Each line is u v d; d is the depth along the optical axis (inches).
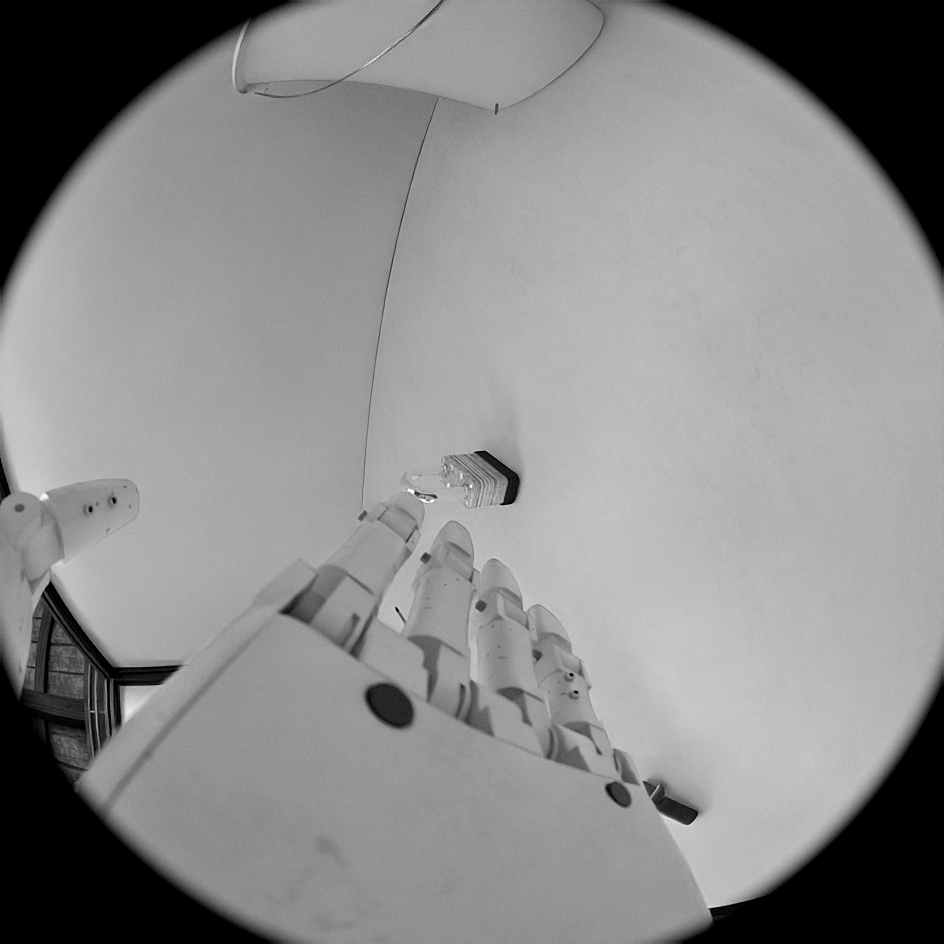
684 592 6.30
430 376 14.77
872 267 1.99
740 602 5.19
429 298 14.30
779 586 4.50
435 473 10.62
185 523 18.50
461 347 12.53
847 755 1.97
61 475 10.62
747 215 3.84
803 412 4.01
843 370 3.19
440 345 13.82
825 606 3.61
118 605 16.76
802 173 2.32
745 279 4.39
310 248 14.93
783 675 4.12
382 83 6.36
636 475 7.22
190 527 18.86
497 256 10.18
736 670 5.08
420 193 14.39
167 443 15.54
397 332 17.57
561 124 6.64
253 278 14.13
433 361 14.43
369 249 16.69
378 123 11.88
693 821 4.84
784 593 4.40
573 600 9.09
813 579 3.90
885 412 2.56
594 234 7.02
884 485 2.69
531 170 8.15
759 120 2.31
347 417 21.91
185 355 13.97
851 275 2.48
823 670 3.36
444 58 4.90
